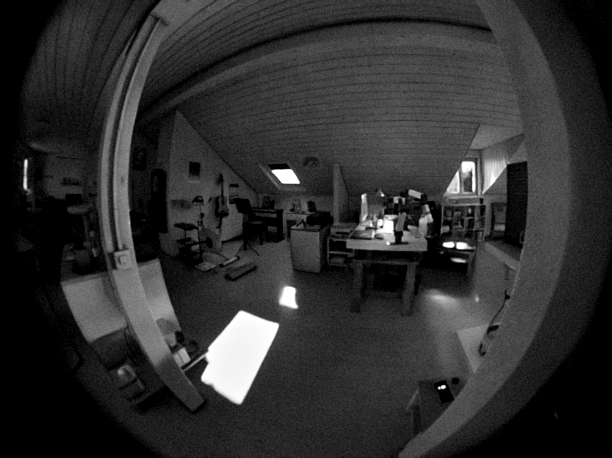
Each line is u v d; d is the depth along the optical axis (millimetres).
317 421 450
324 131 2805
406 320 1466
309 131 2840
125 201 410
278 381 755
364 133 2741
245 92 2254
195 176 3046
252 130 2930
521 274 177
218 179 3670
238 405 460
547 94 124
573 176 99
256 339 1170
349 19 1269
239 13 813
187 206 2829
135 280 387
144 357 398
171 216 2447
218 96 2307
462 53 1400
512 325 152
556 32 85
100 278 393
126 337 388
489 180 3392
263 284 2217
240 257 3068
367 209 2754
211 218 3433
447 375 671
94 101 689
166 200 2406
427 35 1181
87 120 880
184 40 848
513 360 104
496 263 2230
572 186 100
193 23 691
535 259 153
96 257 502
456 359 794
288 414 482
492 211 3507
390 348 1110
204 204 3050
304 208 4828
